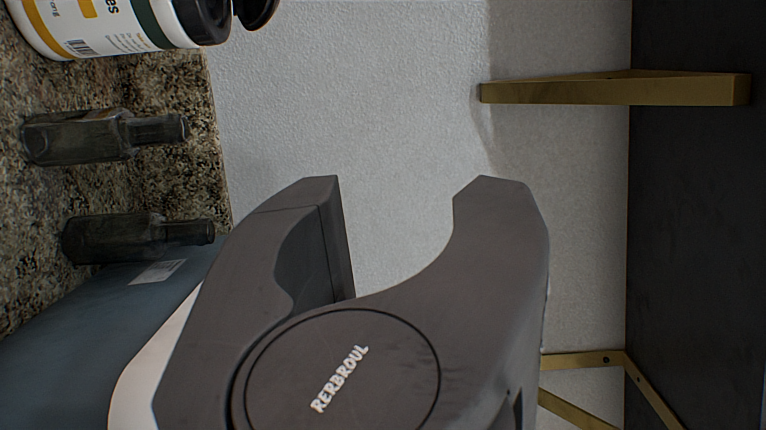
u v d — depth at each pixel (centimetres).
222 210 70.8
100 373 36.5
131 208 67.3
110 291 51.6
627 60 72.6
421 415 10.0
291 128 76.0
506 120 74.9
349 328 11.9
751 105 48.3
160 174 69.8
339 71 74.0
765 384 49.8
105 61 64.1
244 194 78.4
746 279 50.9
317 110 75.3
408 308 12.2
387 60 73.5
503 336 11.3
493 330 11.5
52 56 52.6
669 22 61.5
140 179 70.1
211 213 70.9
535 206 16.3
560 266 79.7
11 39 49.0
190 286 50.0
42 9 48.3
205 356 11.6
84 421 32.2
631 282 77.8
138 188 69.4
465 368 10.7
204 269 54.1
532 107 74.4
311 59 73.7
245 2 56.2
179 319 37.8
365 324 11.9
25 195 49.1
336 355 11.3
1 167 46.5
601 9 71.2
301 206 16.8
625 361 81.4
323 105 75.1
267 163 77.3
